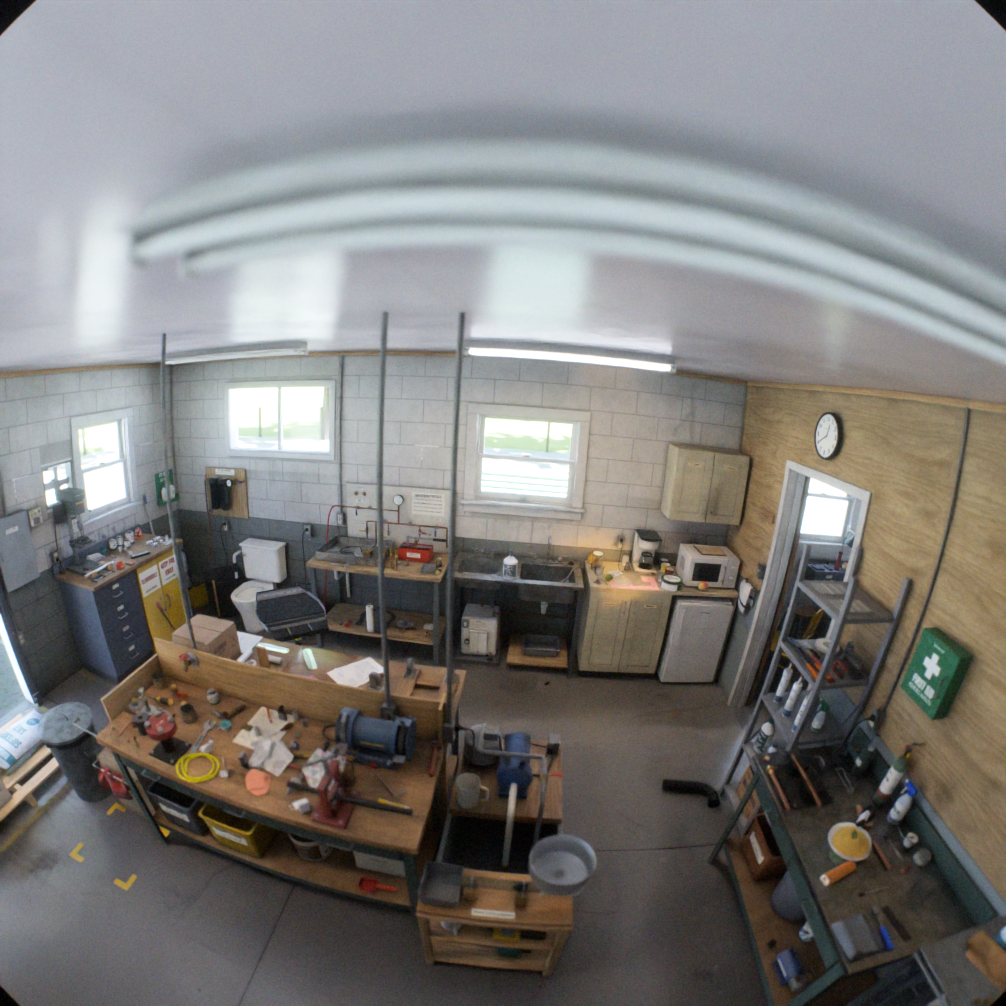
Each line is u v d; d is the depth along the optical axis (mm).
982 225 235
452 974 1437
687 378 3857
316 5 145
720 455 3692
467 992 1348
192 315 1270
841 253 324
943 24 89
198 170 325
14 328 834
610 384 3931
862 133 200
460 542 4399
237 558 4660
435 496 4274
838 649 2103
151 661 2024
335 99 252
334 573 4238
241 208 361
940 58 108
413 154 346
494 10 162
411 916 1745
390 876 1801
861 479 2152
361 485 4302
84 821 1667
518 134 324
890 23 103
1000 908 675
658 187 319
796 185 316
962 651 1221
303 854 1774
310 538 4516
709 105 232
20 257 390
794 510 3071
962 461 1353
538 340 2437
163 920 1323
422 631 4202
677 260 440
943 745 1220
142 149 253
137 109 196
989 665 1085
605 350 2627
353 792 1606
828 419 2465
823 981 845
